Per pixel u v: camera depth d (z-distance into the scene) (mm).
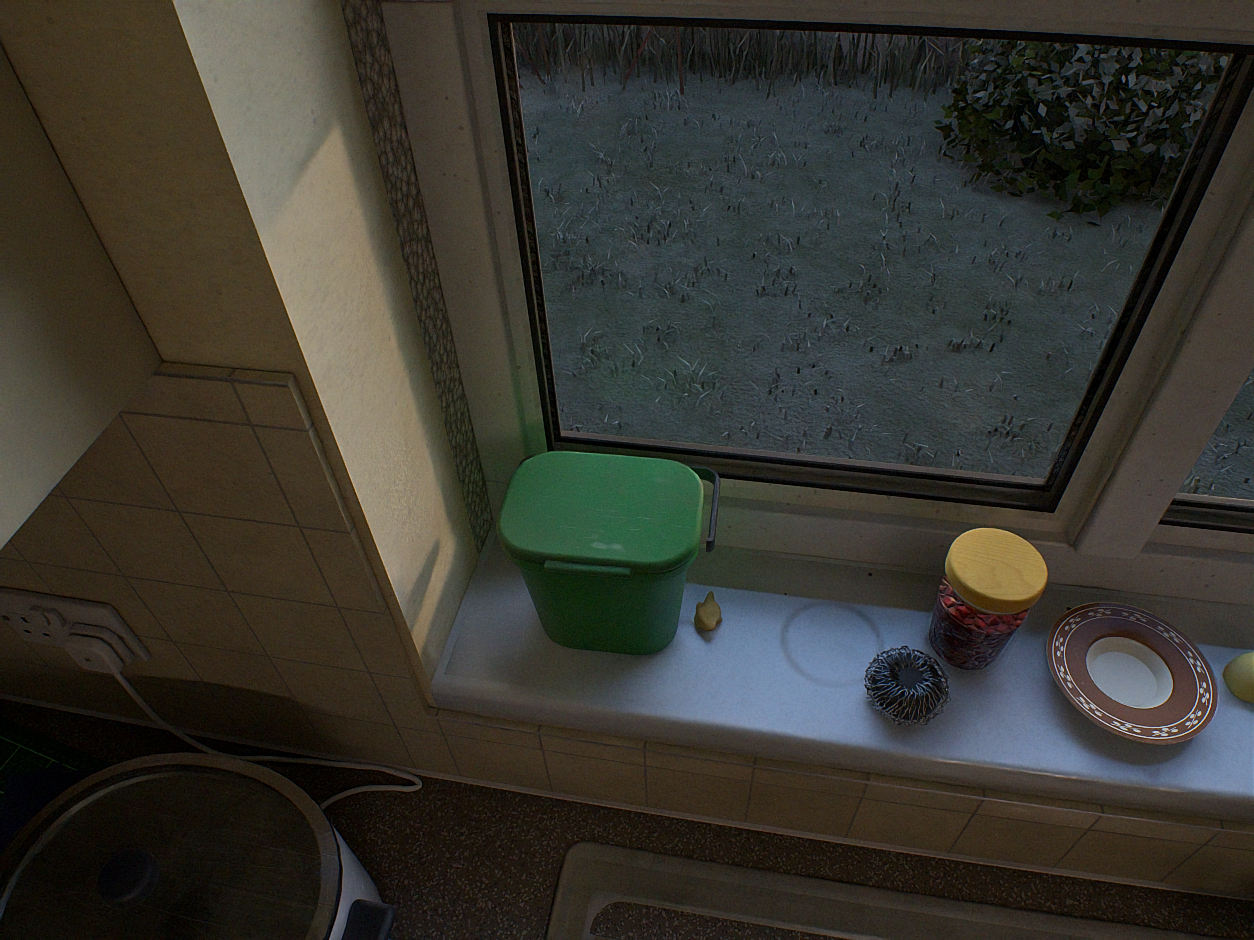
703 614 801
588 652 790
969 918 779
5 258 405
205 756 722
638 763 794
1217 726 715
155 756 723
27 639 825
